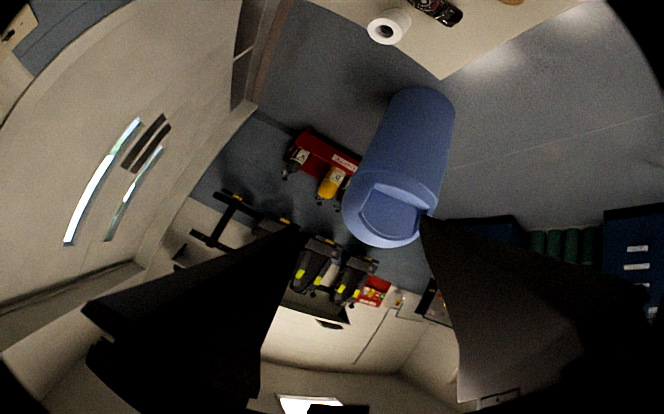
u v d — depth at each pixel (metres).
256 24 1.009
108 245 0.986
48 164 0.343
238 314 0.053
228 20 0.755
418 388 1.850
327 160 2.109
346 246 2.334
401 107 1.122
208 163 1.869
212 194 1.950
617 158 0.482
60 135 0.351
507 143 1.147
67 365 0.308
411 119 1.039
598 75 0.287
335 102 1.644
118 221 1.053
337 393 1.515
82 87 0.337
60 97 0.273
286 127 2.288
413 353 2.428
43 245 0.390
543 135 0.882
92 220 0.737
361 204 0.942
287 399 1.200
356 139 2.032
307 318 2.069
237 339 0.050
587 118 0.532
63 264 0.540
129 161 0.872
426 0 0.157
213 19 0.658
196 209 1.878
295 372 1.782
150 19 0.375
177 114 1.074
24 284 0.251
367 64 1.153
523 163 1.198
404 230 0.951
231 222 1.976
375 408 1.285
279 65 1.433
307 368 1.952
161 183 1.449
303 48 1.196
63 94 0.278
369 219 0.953
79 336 0.509
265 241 0.074
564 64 0.419
